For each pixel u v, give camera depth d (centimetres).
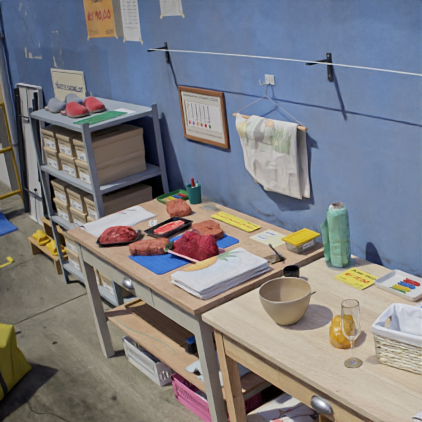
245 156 306.4
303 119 273.5
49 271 454.9
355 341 219.8
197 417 305.2
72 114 350.2
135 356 352.1
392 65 228.9
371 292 248.7
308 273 265.0
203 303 247.6
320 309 239.5
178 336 320.7
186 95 329.5
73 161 359.2
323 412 205.1
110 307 403.3
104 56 383.3
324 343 219.7
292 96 273.0
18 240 511.3
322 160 274.4
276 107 283.1
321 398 206.9
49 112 375.4
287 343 220.8
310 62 243.2
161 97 349.9
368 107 244.9
